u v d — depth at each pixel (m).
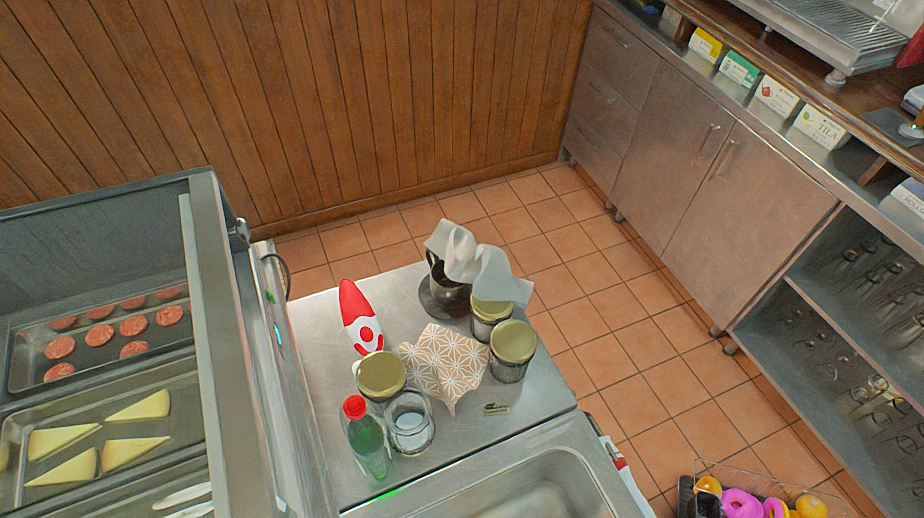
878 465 1.590
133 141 1.675
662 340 2.018
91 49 1.431
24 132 1.518
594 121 2.258
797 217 1.464
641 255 2.301
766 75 1.503
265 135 1.862
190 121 1.706
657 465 1.702
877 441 1.640
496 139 2.386
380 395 0.794
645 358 1.961
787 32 1.371
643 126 1.965
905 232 1.209
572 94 2.367
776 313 1.946
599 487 0.842
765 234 1.586
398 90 1.958
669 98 1.792
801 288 1.577
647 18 1.861
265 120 1.818
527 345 0.865
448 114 2.151
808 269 1.630
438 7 1.772
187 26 1.489
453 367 0.950
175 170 1.816
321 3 1.598
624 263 2.265
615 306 2.111
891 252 1.699
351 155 2.098
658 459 1.715
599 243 2.334
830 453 1.761
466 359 0.946
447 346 0.962
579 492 0.922
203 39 1.533
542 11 1.964
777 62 1.390
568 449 0.878
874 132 1.204
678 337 2.031
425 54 1.890
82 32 1.392
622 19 1.891
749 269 1.688
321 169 2.087
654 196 2.030
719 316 1.889
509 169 2.577
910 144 1.165
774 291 1.715
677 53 1.705
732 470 1.705
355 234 2.287
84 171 1.681
